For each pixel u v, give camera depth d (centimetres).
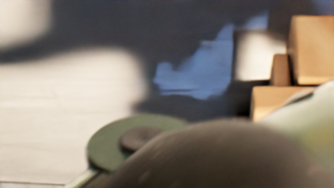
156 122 8.1
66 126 47.3
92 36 36.5
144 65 39.0
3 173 56.5
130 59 38.5
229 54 37.5
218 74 39.6
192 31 35.6
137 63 38.9
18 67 40.0
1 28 36.2
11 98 43.7
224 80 40.2
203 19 34.5
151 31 35.8
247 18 34.2
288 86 28.6
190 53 37.6
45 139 49.6
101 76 40.5
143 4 33.6
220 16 34.2
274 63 29.1
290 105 5.0
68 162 53.5
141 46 37.2
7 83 41.9
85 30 36.0
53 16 34.9
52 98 43.5
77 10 34.3
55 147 50.8
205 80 40.3
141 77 40.4
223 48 37.0
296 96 5.0
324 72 28.0
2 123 47.3
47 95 43.1
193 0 33.1
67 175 56.2
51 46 37.6
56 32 36.3
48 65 39.6
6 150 51.9
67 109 44.8
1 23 35.8
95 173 7.4
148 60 38.5
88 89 42.1
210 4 33.3
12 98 43.7
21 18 35.2
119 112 44.8
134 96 42.6
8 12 34.8
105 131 8.0
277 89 28.2
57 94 42.9
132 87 41.6
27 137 49.4
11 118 46.5
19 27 36.0
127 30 35.8
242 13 33.9
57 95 43.0
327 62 28.2
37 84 41.8
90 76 40.6
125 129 8.0
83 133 48.2
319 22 29.1
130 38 36.5
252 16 34.1
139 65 39.1
